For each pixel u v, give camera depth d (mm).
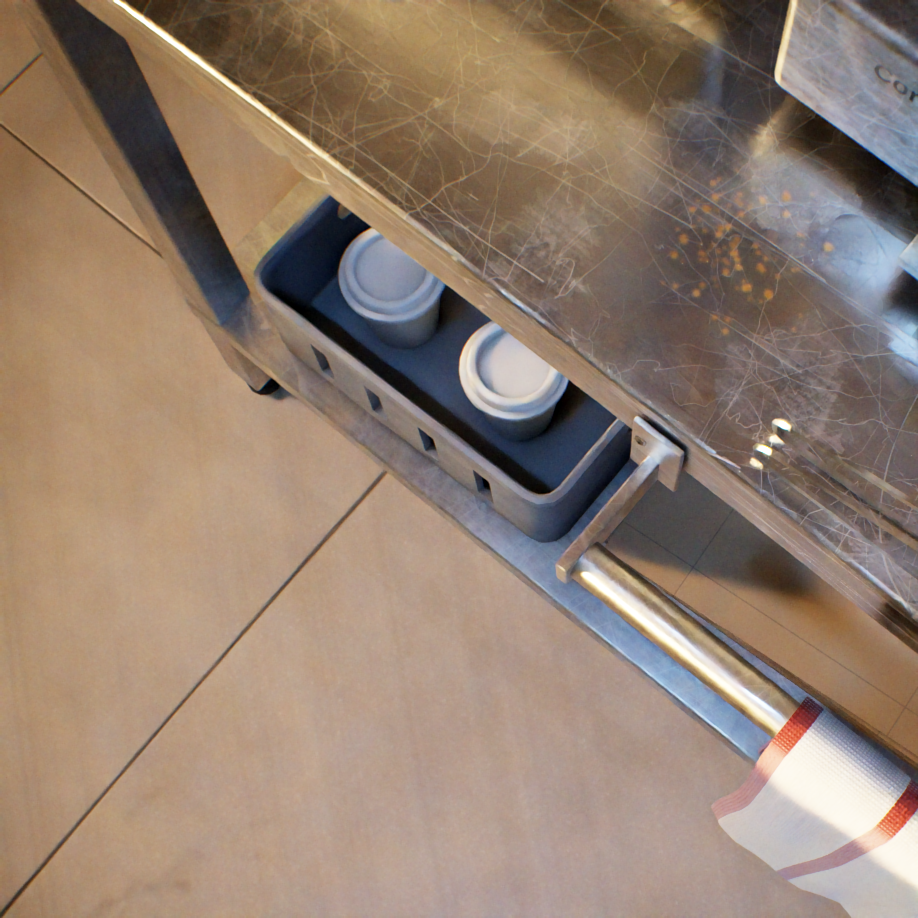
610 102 611
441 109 607
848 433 585
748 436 583
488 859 1390
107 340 1479
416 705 1417
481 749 1411
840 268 600
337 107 605
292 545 1444
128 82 933
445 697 1420
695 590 1217
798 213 604
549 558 1247
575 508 1209
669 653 612
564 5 620
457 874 1386
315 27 612
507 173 602
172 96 1539
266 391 1465
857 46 534
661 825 1405
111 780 1387
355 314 1277
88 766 1389
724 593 1218
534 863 1392
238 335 1275
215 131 1532
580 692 1427
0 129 1523
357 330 1274
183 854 1376
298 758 1400
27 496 1441
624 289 593
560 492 1135
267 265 1164
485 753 1411
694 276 596
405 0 617
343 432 1272
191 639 1420
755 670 609
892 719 1202
